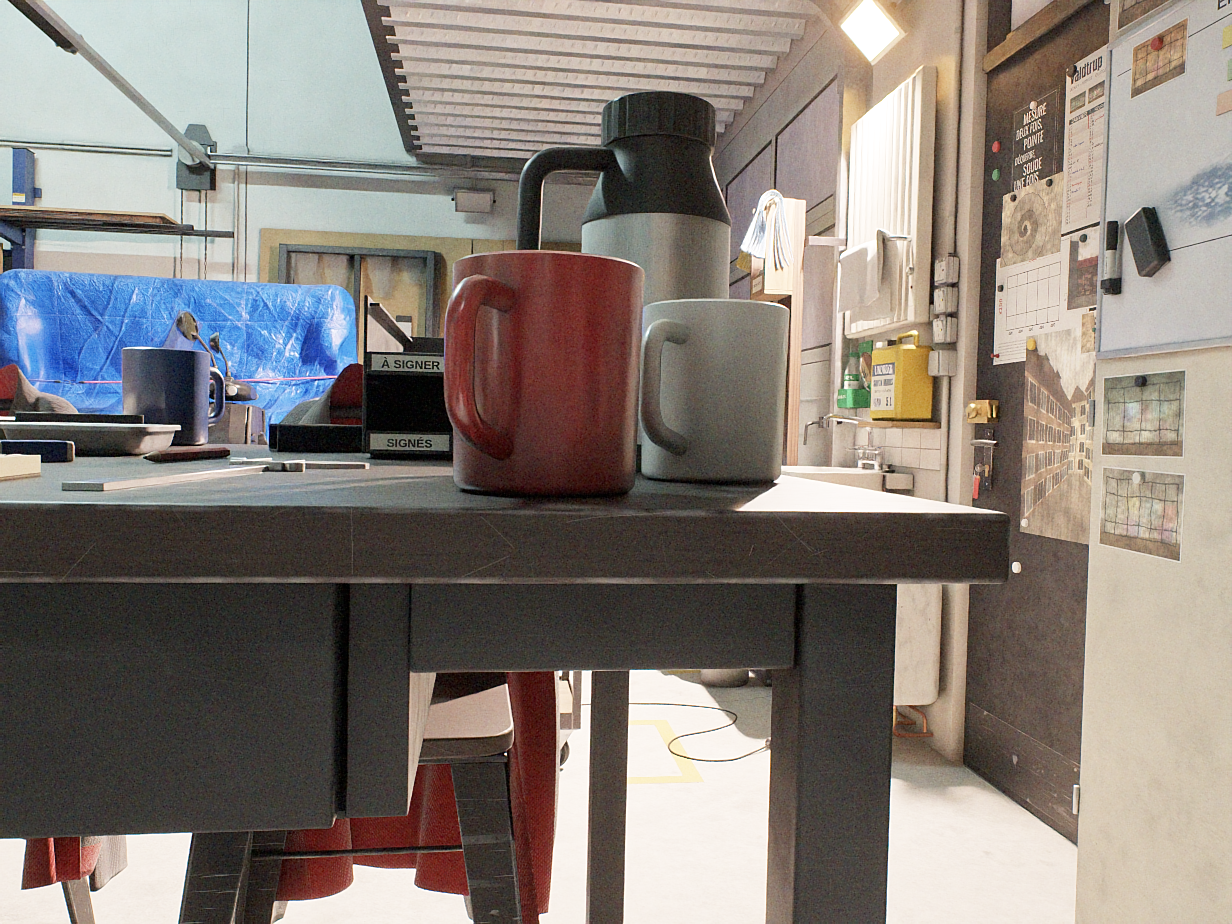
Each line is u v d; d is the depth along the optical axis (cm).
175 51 614.3
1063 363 234.2
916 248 294.4
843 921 37.9
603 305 37.2
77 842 129.7
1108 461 164.2
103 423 77.8
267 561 31.5
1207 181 141.7
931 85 292.9
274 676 34.6
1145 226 151.4
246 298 444.3
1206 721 140.8
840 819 37.7
